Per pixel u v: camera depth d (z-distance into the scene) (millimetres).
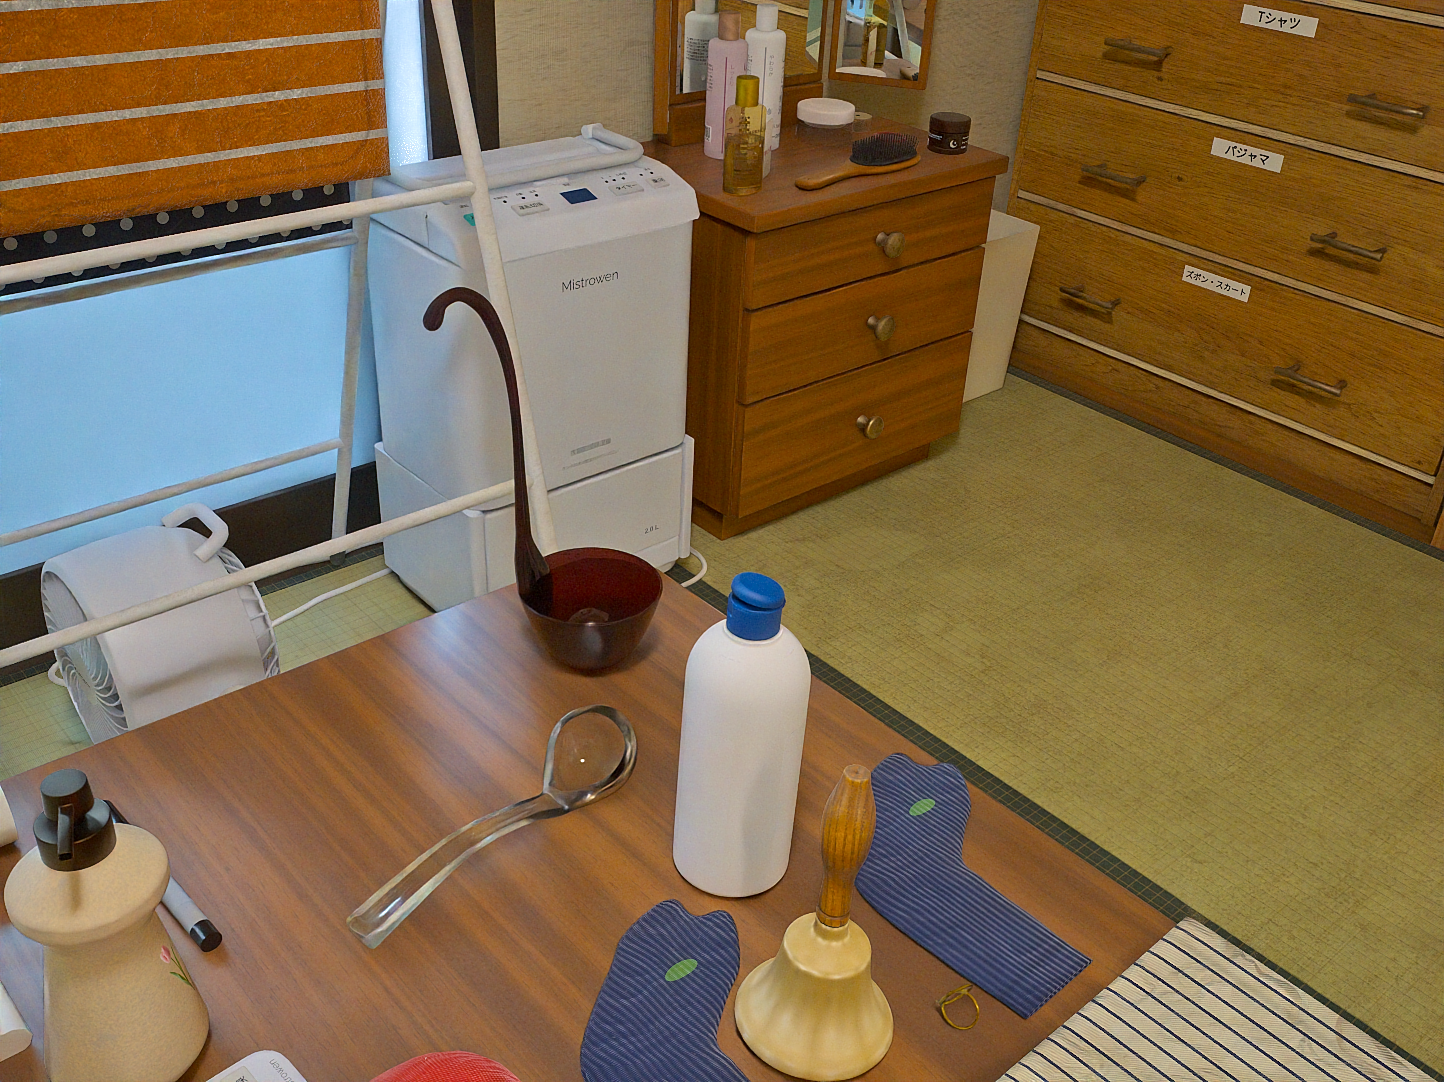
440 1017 719
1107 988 747
